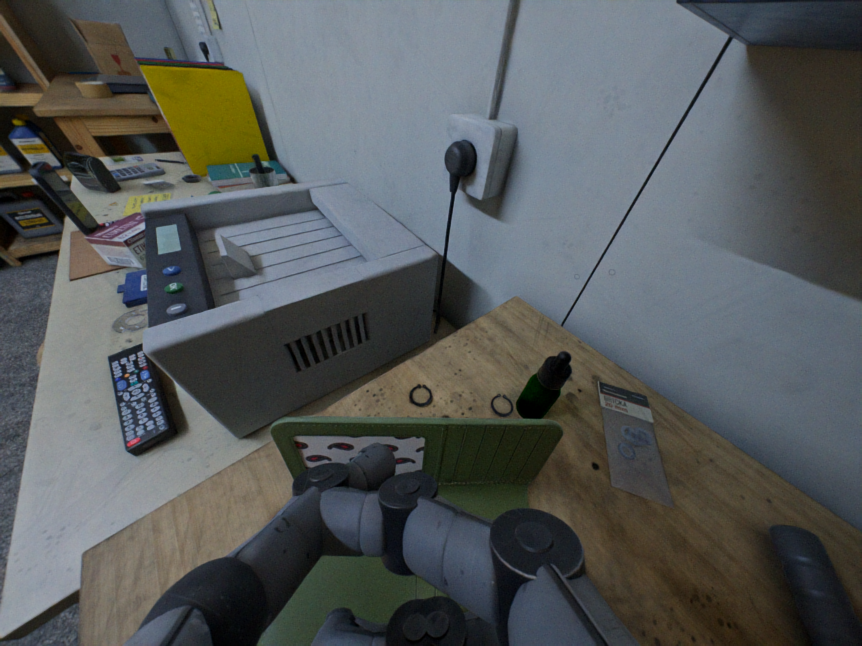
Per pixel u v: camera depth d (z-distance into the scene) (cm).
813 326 21.4
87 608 16.1
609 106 25.6
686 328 27.9
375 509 6.9
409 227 59.8
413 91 43.3
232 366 30.7
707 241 24.1
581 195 30.5
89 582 16.9
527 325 37.0
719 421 28.9
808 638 17.9
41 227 171.5
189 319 27.4
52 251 179.2
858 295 19.2
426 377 29.7
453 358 31.8
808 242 20.0
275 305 29.9
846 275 19.3
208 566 5.1
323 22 54.1
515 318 37.8
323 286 33.0
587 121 27.3
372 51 46.8
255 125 105.2
